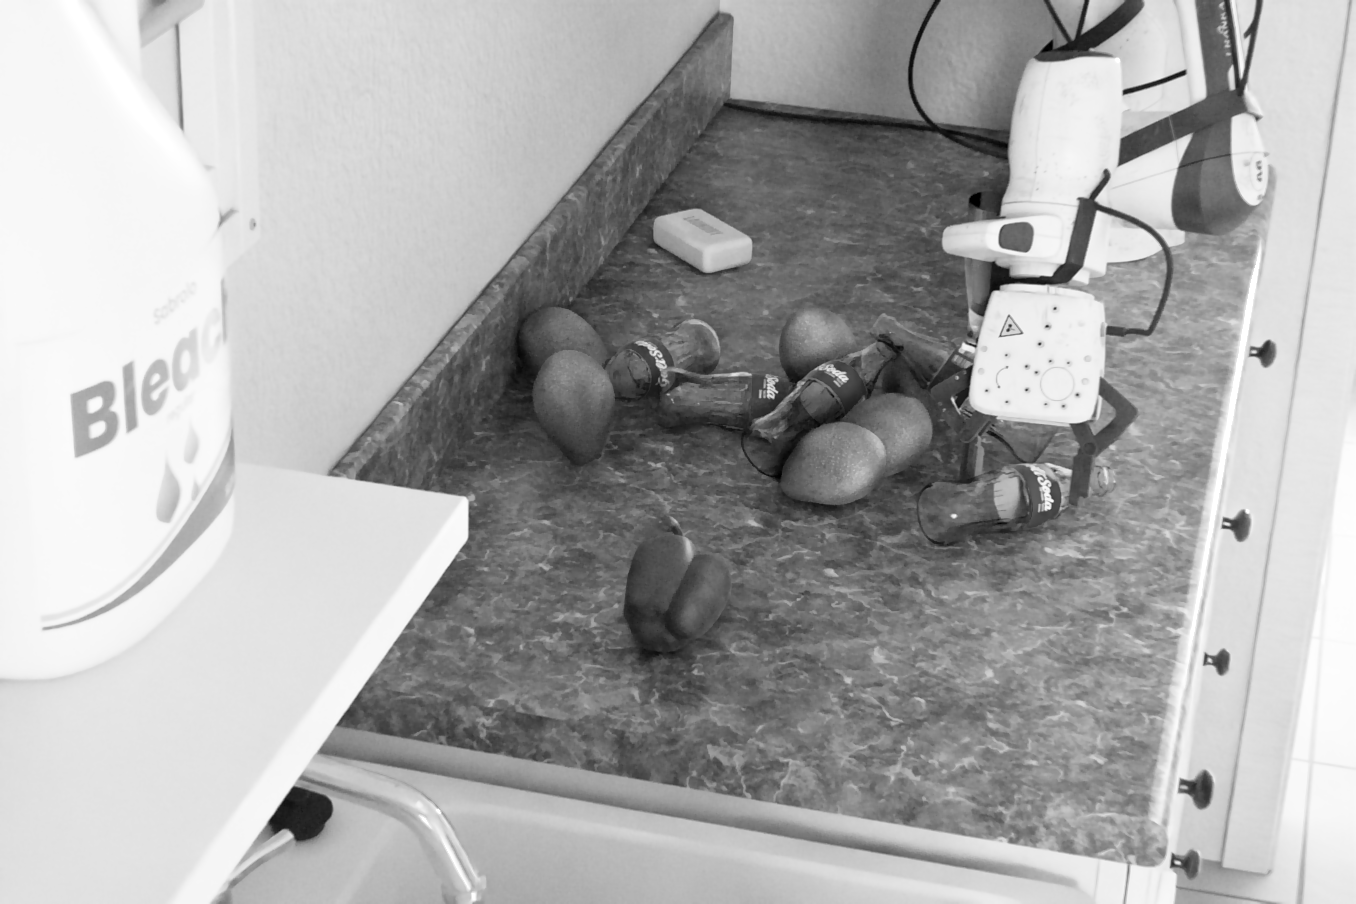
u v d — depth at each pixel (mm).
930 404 2227
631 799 1862
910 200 2745
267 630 936
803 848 1795
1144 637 1958
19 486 860
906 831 1815
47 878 800
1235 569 3110
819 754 1802
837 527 2096
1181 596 2015
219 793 844
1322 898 3220
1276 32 2830
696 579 1887
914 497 2147
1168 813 1765
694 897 1809
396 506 1023
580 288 2488
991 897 1754
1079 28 2524
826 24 2955
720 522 2097
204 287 918
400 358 2062
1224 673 2925
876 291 2526
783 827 1839
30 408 848
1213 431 2277
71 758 858
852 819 1822
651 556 1898
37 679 898
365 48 1887
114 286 859
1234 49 2091
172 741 870
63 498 867
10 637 884
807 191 2758
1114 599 2007
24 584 876
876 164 2838
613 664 1898
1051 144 2074
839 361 2197
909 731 1831
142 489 897
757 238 2636
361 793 1503
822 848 1796
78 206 842
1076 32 2528
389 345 2032
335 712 913
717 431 2243
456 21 2077
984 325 2101
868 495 2147
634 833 1806
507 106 2243
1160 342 2442
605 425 2145
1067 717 1855
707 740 1812
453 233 2148
